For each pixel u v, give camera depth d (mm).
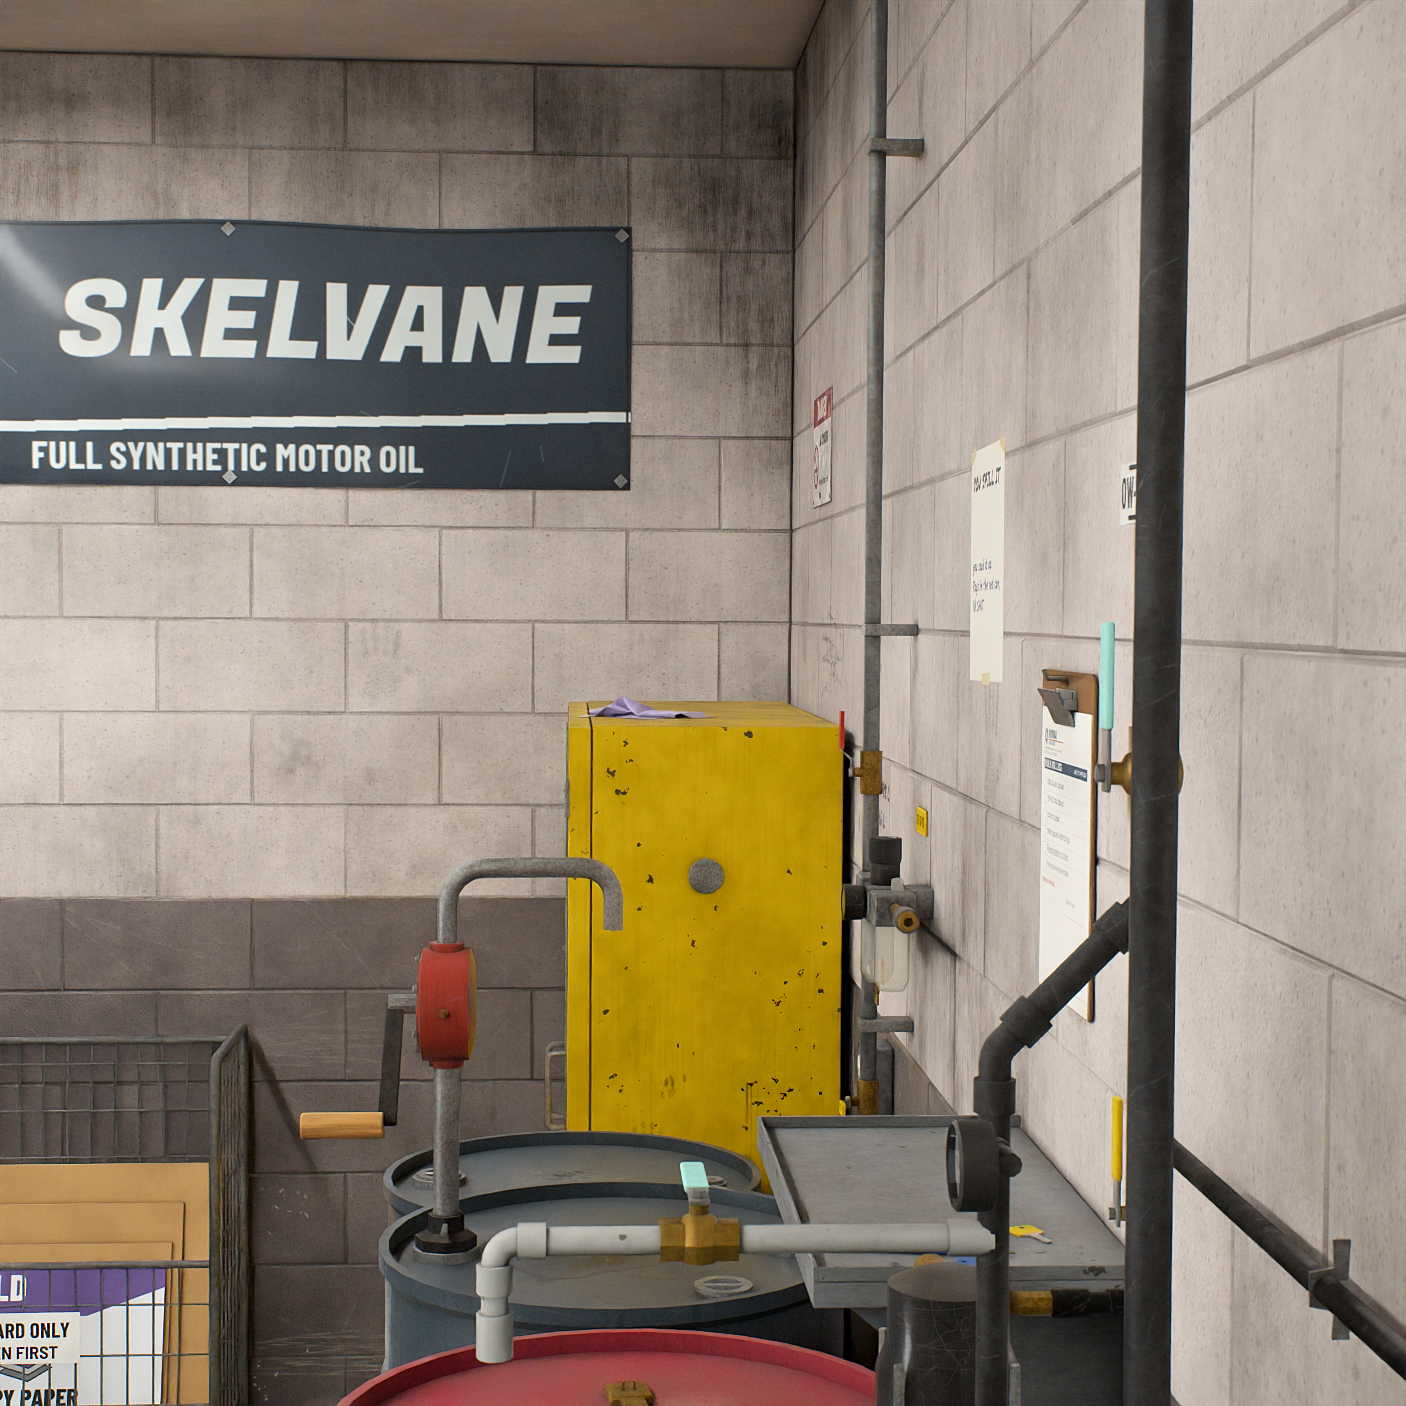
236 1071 4848
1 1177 4913
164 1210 4912
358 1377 5018
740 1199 3036
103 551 4905
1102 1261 1940
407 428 4921
